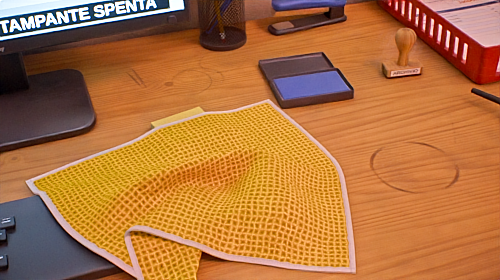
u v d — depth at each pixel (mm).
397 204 739
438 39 1073
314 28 1144
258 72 1016
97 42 1138
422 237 693
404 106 915
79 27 868
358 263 665
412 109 908
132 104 949
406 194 753
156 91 978
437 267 656
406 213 726
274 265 662
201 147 837
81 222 696
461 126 867
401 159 811
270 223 679
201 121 879
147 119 913
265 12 1201
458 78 975
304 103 922
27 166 829
